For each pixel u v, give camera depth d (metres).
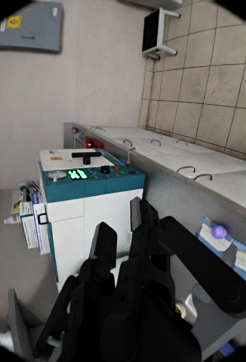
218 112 1.306
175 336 0.054
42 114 1.572
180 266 0.601
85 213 0.637
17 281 0.836
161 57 1.754
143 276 0.082
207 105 1.382
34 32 1.189
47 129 1.646
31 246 0.828
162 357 0.051
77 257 0.706
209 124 1.392
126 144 1.141
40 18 1.159
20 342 0.431
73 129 1.594
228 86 1.198
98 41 1.526
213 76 1.289
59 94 1.570
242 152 1.185
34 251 1.036
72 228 0.637
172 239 0.084
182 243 0.078
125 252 0.839
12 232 1.157
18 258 0.970
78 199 0.600
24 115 1.503
